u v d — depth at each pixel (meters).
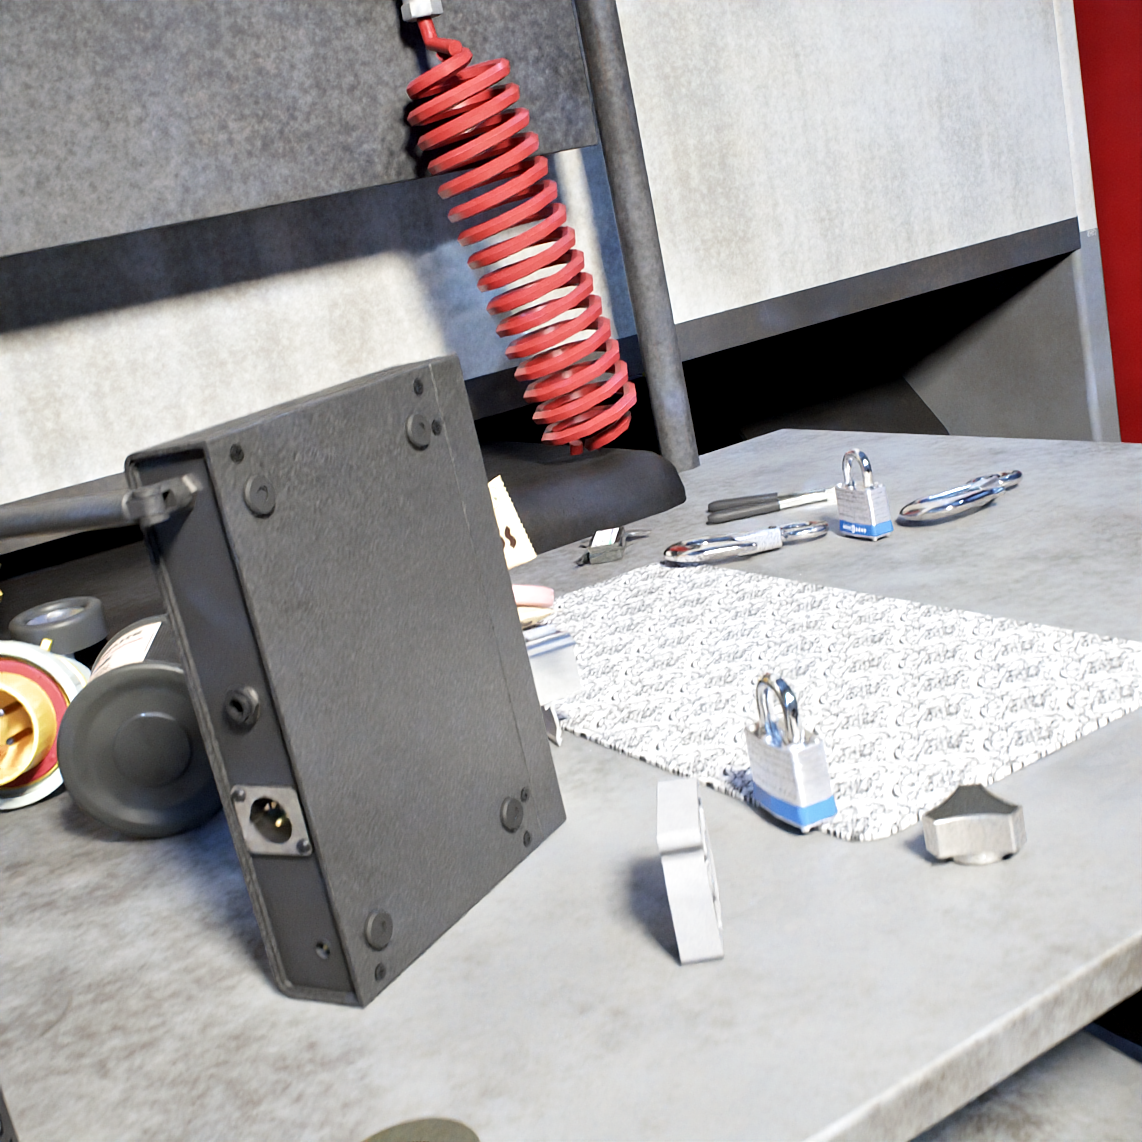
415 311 1.334
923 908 0.515
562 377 1.240
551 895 0.582
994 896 0.514
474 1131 0.441
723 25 1.474
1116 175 2.172
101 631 0.954
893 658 0.757
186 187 1.080
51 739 0.810
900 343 2.077
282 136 1.113
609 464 1.209
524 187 1.116
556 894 0.582
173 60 1.065
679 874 0.501
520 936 0.555
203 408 1.242
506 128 1.101
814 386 2.035
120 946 0.616
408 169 1.169
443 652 0.577
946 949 0.487
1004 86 1.685
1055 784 0.588
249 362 1.259
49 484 1.184
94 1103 0.501
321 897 0.521
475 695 0.593
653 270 1.312
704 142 1.478
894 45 1.592
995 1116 0.597
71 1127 0.489
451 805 0.575
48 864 0.723
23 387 1.165
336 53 1.128
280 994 0.549
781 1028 0.462
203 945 0.602
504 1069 0.471
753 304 1.532
